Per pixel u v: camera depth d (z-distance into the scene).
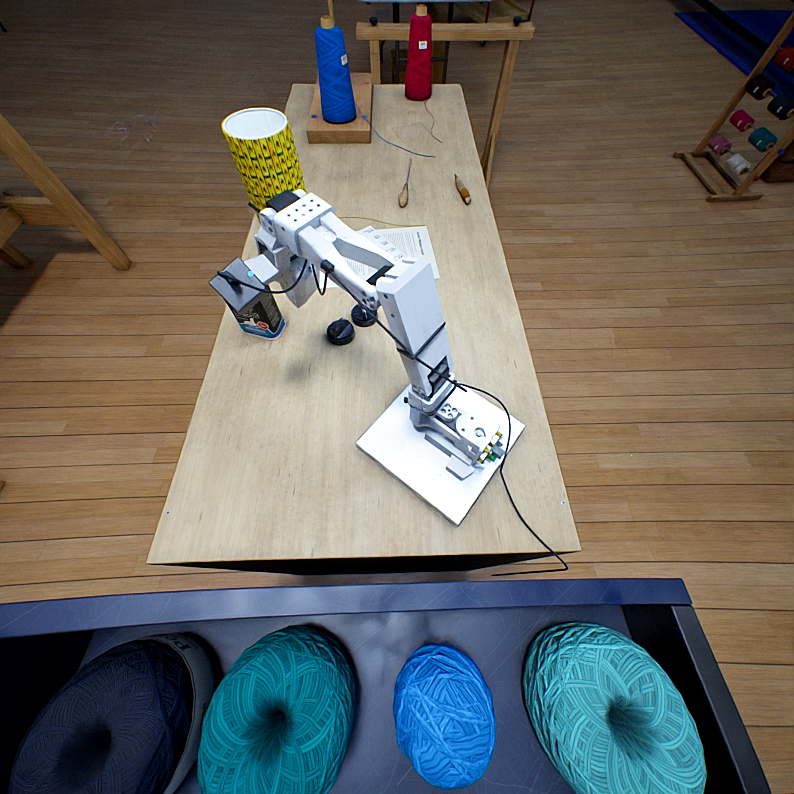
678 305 1.719
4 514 1.212
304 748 0.228
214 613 0.226
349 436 0.502
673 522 1.207
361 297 0.316
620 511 1.223
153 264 1.846
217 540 0.430
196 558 0.420
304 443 0.496
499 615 0.326
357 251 0.332
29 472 1.283
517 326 0.607
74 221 1.587
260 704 0.239
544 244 1.950
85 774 0.229
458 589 0.253
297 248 0.328
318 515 0.446
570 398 1.451
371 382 0.547
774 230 2.001
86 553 1.149
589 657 0.252
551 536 0.435
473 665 0.269
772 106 1.925
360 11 3.859
